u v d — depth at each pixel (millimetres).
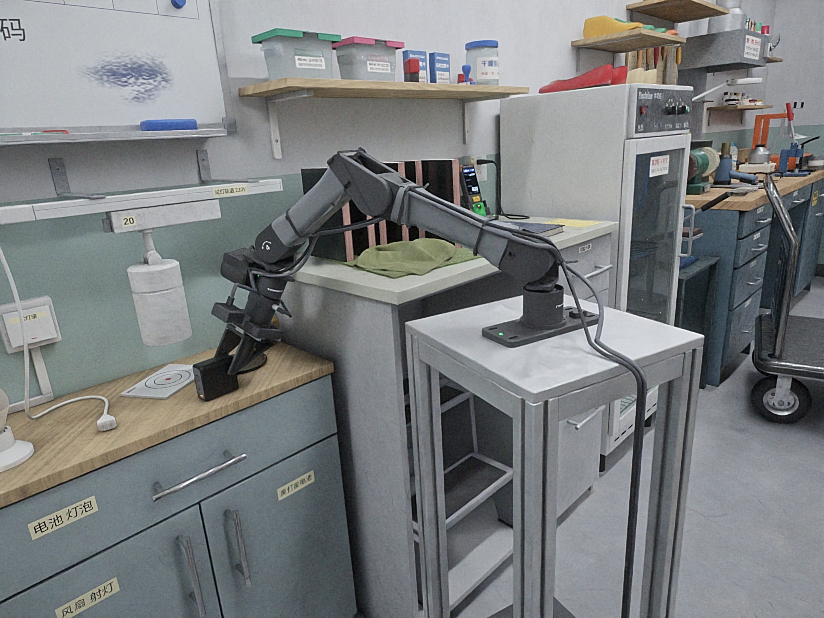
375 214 856
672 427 805
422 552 1034
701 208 2205
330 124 1407
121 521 893
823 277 4115
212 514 1012
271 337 1033
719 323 2439
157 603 964
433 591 1035
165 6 1073
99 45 1005
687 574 1479
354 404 1196
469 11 1700
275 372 1117
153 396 1029
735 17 2790
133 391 1054
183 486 914
